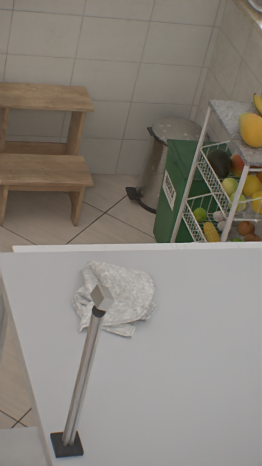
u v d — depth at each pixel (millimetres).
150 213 4299
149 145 4197
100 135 4344
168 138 4095
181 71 4245
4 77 4033
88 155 4395
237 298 2496
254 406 2180
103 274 2366
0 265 2406
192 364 2253
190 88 4313
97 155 4409
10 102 3846
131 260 2536
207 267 2580
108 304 1723
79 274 2442
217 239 3515
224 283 2537
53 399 2071
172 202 3882
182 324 2364
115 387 2139
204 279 2533
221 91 4127
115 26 4021
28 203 4168
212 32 4162
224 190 3309
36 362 2152
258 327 2416
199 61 4237
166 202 3969
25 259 2447
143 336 2298
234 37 4004
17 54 3982
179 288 2480
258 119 3172
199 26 4127
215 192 3677
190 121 4244
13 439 2777
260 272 2611
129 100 4268
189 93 4329
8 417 3147
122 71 4165
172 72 4236
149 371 2203
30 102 3879
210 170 3425
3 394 3225
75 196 4067
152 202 4274
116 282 2346
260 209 3324
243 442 2082
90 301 2340
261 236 3677
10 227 3999
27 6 3861
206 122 3465
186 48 4178
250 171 3480
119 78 4184
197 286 2502
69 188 3965
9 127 4192
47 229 4041
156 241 4119
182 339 2318
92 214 4199
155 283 2476
